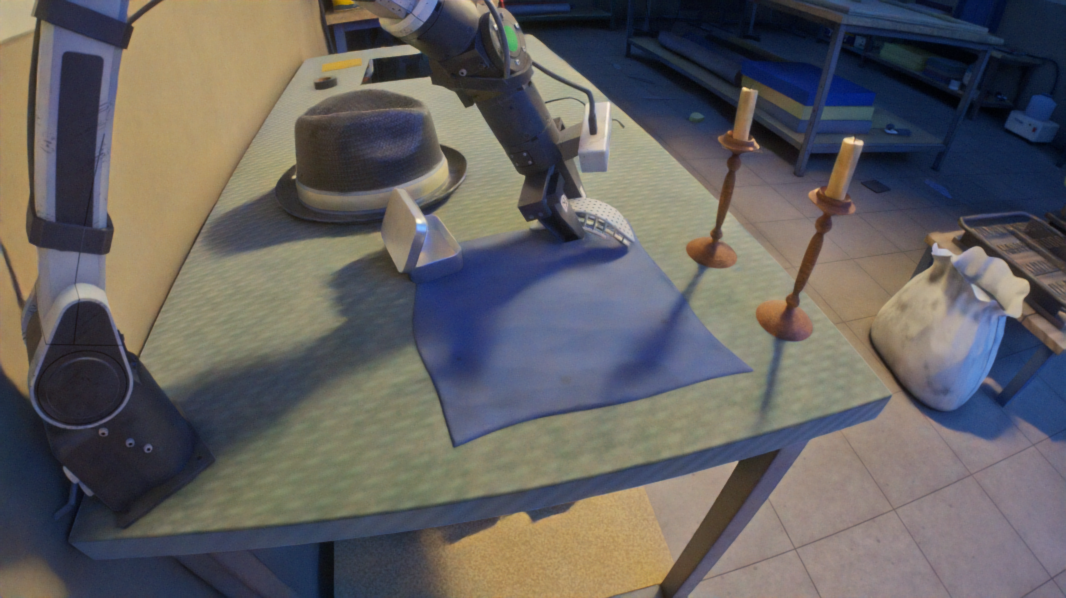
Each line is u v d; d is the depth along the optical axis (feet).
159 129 1.756
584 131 1.485
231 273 1.771
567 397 1.306
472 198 2.113
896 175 8.228
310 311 1.593
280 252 1.861
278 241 1.922
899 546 3.260
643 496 3.201
